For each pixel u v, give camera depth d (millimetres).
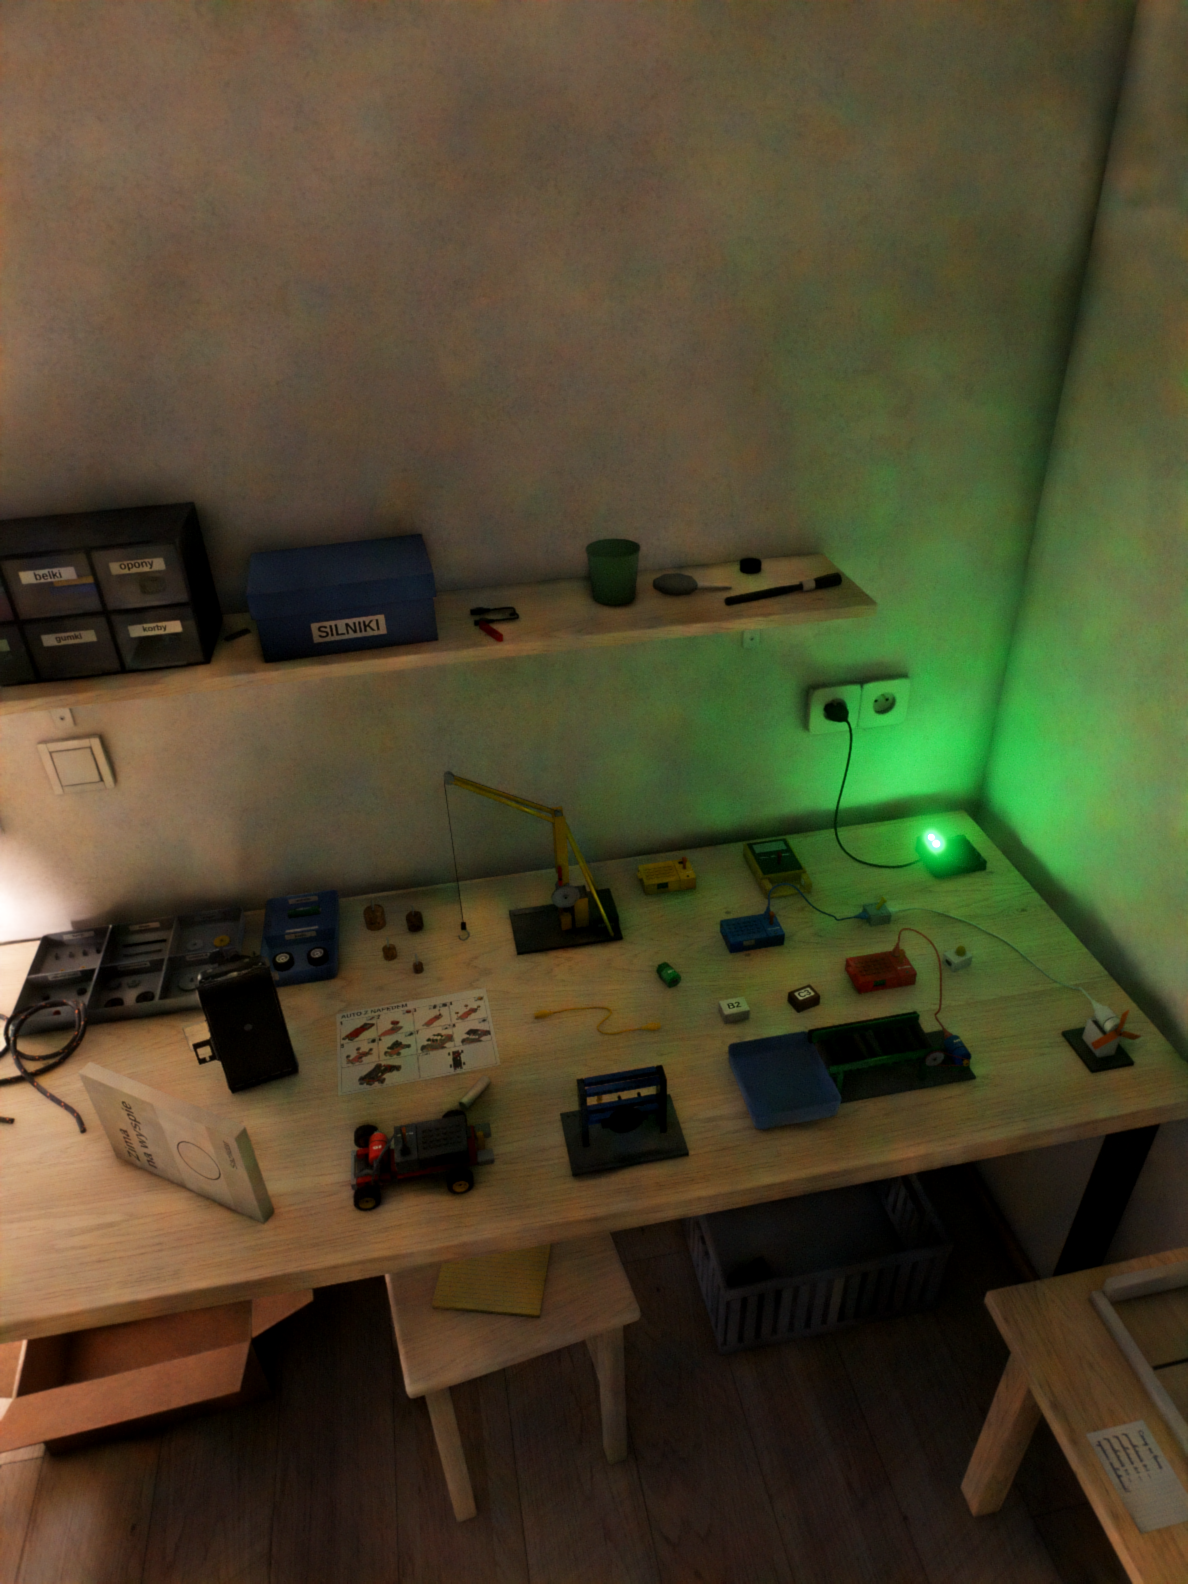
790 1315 1806
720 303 1286
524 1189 1177
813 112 1190
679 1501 1569
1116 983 1418
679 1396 1702
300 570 1253
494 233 1197
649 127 1168
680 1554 1509
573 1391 1715
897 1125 1233
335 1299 1867
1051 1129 1222
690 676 1567
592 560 1326
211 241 1148
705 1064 1324
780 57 1154
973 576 1565
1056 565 1499
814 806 1748
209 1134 1087
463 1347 1334
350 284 1198
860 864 1666
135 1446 1661
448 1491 1592
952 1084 1282
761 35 1139
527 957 1508
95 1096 1164
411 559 1271
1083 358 1376
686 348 1307
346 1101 1293
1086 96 1233
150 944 1555
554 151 1164
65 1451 1654
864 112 1200
